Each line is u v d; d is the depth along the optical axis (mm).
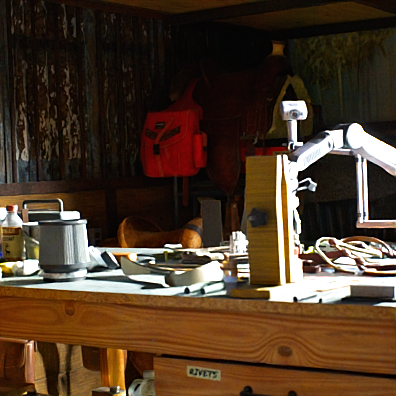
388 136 5345
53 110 4751
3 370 3910
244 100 4986
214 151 5027
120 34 5085
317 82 6148
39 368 4524
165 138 4987
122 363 3447
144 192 5215
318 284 2170
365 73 6082
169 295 2125
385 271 2387
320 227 5489
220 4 5156
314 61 6190
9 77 4426
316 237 5527
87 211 4828
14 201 4408
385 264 2475
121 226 4629
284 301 1957
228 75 5159
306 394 1955
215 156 5026
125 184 5077
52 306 2351
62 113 4811
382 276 2282
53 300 2348
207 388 2097
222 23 5827
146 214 5227
